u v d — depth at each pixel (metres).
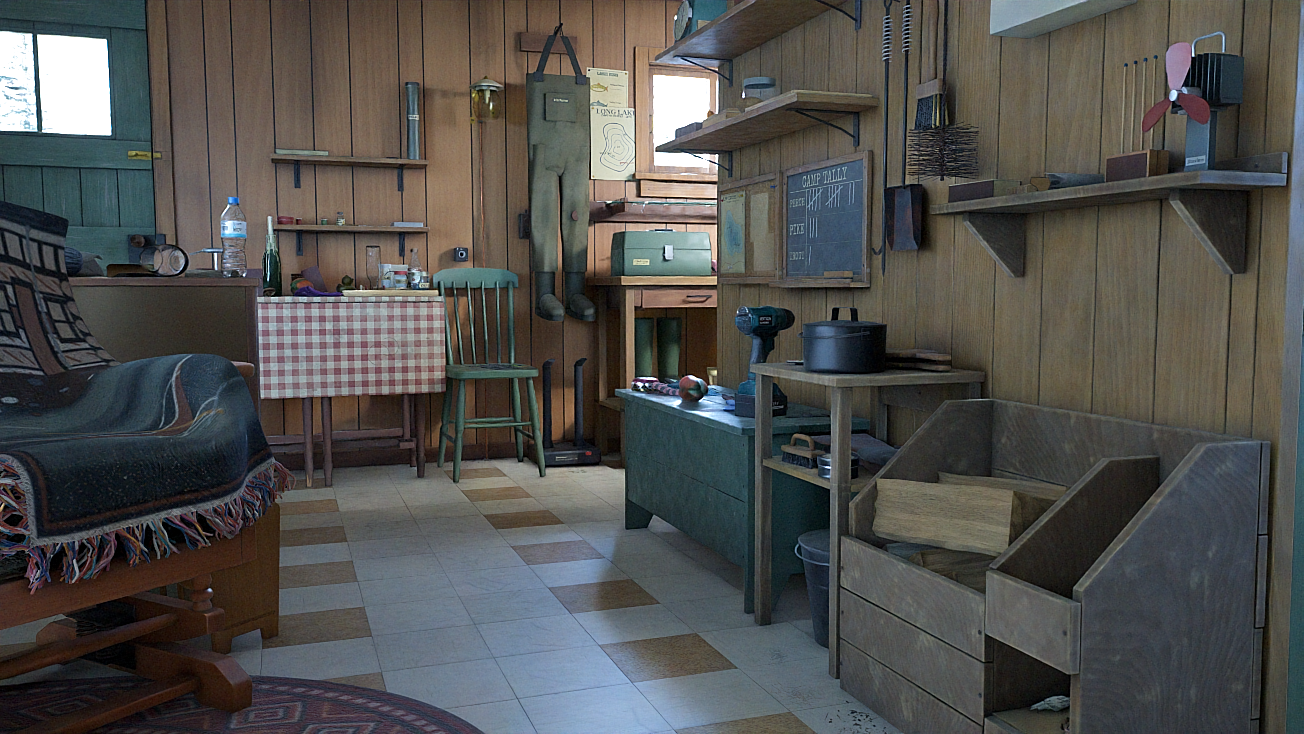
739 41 2.995
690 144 3.107
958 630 1.641
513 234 4.656
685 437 2.810
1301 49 1.463
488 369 4.172
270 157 4.295
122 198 4.142
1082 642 1.417
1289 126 1.473
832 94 2.439
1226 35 1.567
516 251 4.666
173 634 1.959
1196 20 1.616
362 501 3.765
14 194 4.019
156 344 2.552
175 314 2.561
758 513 2.358
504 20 4.575
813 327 2.082
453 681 2.043
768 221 3.008
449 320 4.588
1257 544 1.511
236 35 4.221
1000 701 1.599
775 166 2.980
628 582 2.721
